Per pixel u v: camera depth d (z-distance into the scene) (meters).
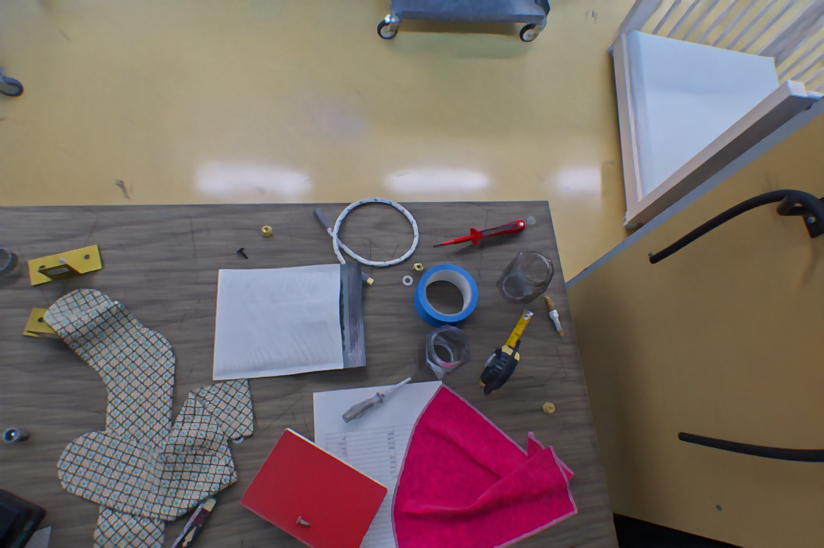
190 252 0.780
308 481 0.670
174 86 1.849
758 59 2.161
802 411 0.585
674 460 0.818
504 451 0.746
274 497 0.656
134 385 0.694
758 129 1.328
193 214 0.802
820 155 0.551
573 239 1.899
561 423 0.781
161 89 1.836
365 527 0.657
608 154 2.074
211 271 0.775
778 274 0.610
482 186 1.916
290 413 0.721
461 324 0.811
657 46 2.086
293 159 1.823
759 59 2.163
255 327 0.747
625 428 0.957
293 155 1.829
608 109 2.162
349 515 0.661
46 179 1.646
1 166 1.637
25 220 0.755
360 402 0.723
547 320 0.839
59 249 0.749
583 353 1.112
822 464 0.563
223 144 1.798
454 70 2.097
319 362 0.734
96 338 0.702
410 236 0.852
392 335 0.786
